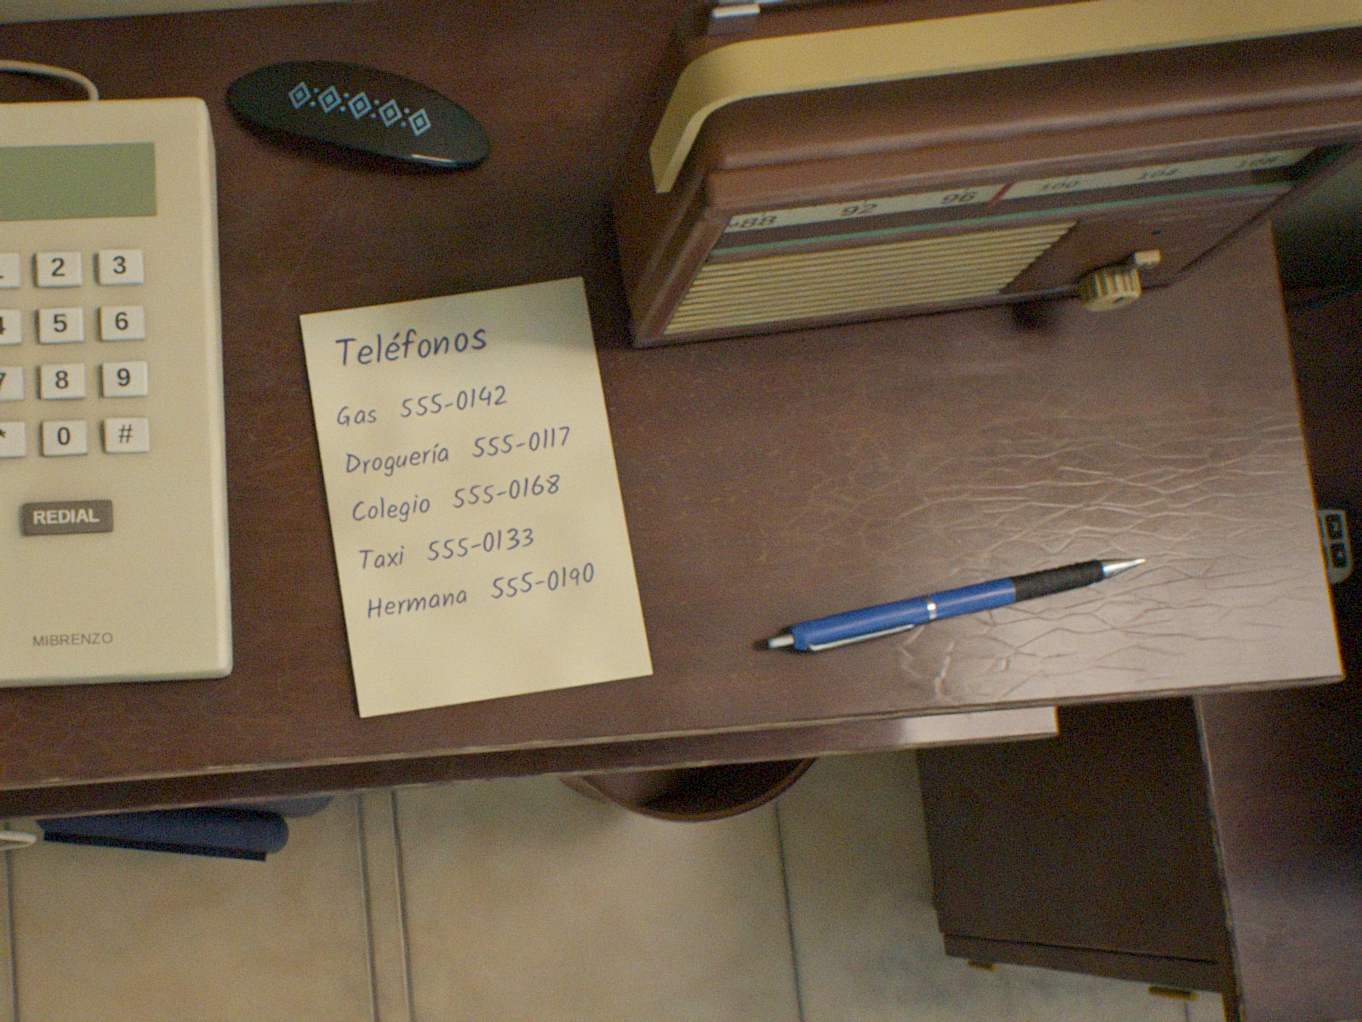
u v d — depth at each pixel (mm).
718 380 629
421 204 637
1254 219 572
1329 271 1089
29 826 1459
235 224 634
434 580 614
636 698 611
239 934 1450
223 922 1451
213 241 597
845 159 495
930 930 1464
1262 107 501
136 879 1454
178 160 591
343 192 637
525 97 644
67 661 581
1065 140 497
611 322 632
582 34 648
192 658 583
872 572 620
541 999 1448
